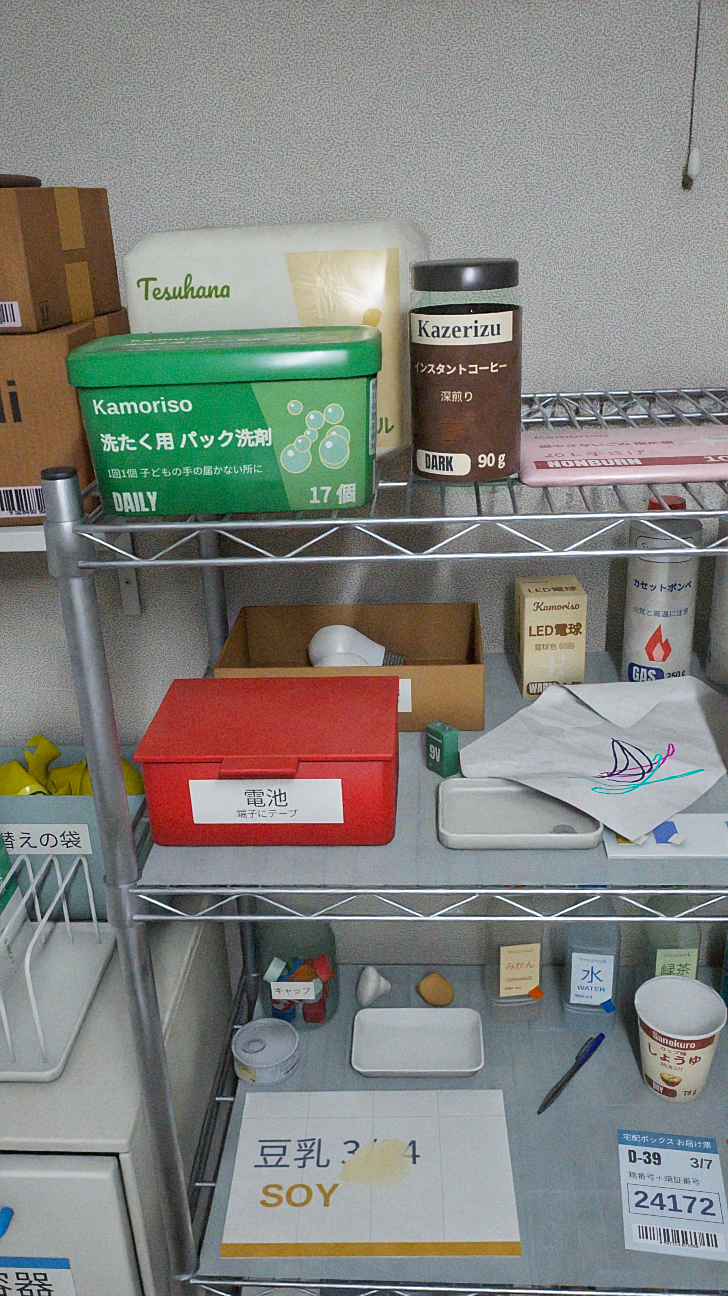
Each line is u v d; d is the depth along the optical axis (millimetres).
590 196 1024
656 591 1029
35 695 1277
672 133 999
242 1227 1031
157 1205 1044
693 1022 1184
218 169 1035
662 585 1025
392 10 973
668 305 1059
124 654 1248
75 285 931
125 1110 984
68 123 1027
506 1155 1095
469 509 1154
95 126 1027
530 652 1061
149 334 756
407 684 1009
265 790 832
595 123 999
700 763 948
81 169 1042
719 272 1044
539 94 993
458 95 997
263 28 985
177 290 782
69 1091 1008
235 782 831
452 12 971
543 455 775
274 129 1018
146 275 781
